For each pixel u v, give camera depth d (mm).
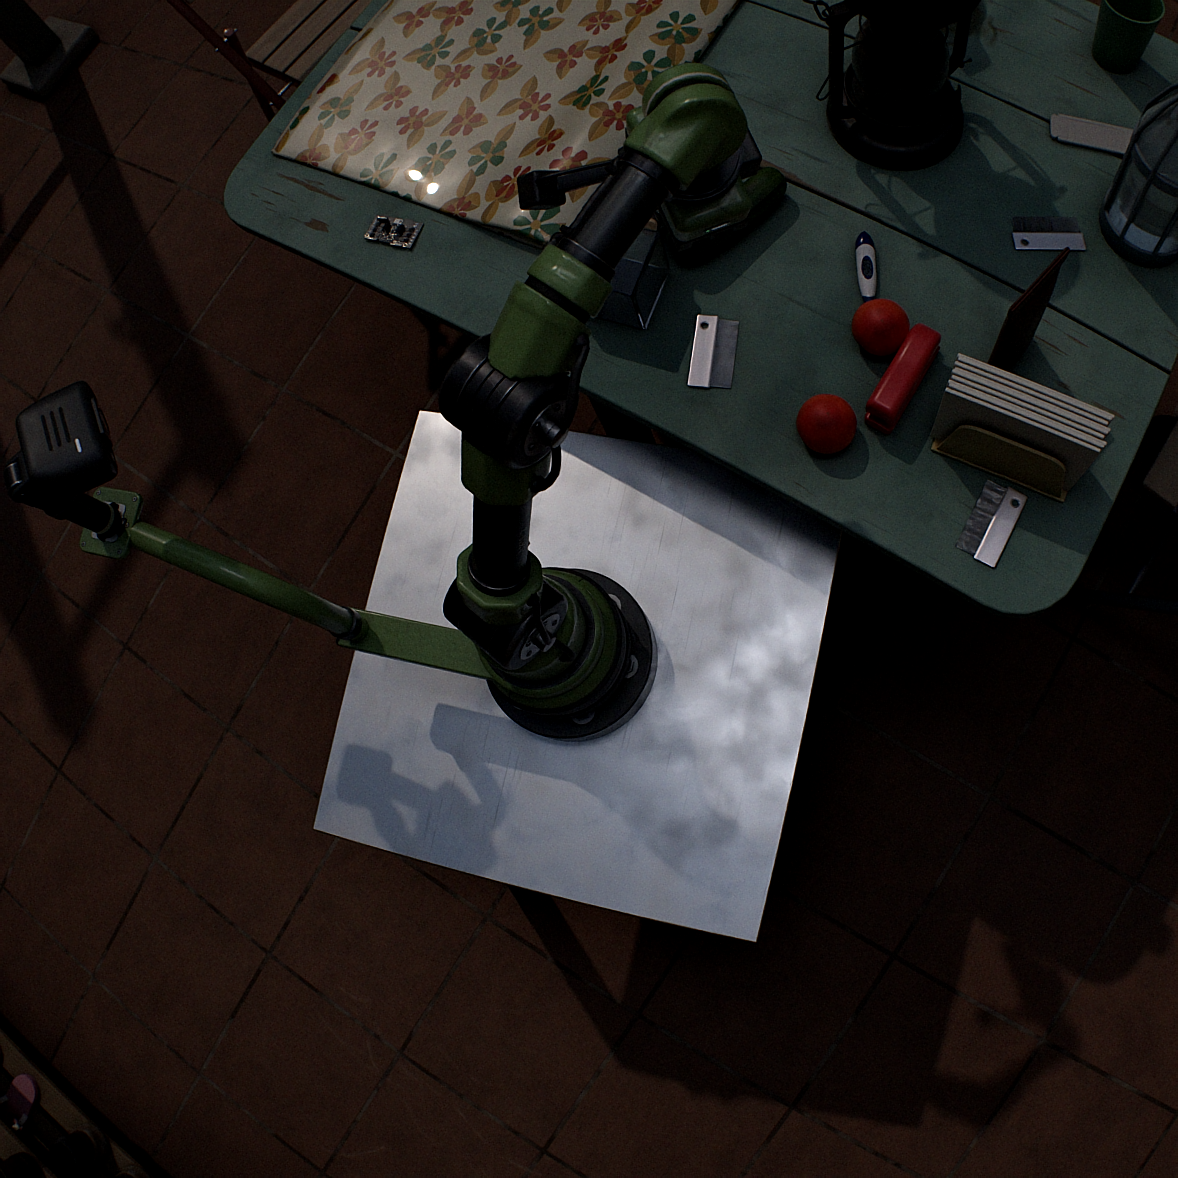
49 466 706
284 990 1708
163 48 2251
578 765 1080
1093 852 1521
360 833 1106
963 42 932
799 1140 1511
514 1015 1633
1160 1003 1446
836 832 1605
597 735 1060
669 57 1070
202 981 1737
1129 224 900
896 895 1567
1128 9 949
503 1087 1610
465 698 1115
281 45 1591
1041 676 1593
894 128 975
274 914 1739
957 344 968
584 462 1145
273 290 2002
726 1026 1571
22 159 2269
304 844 1755
